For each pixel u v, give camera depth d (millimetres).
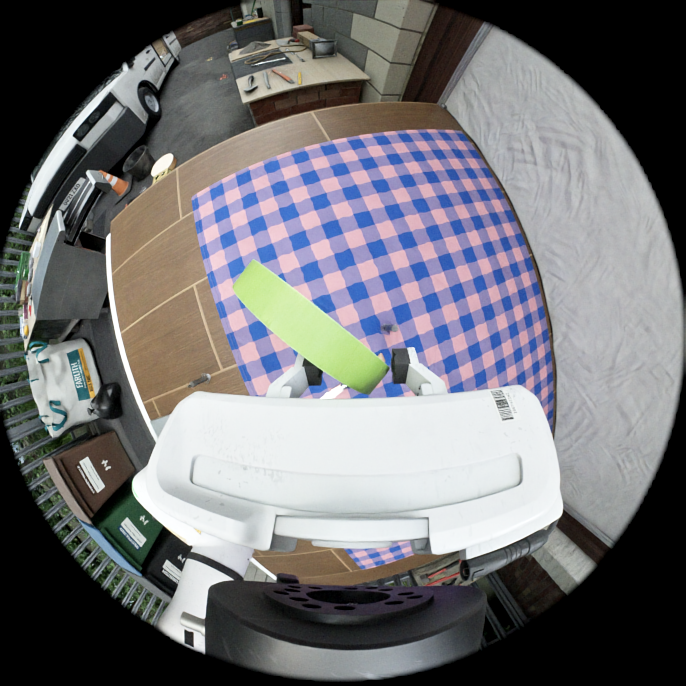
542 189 358
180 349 490
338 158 479
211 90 1152
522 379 537
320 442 86
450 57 254
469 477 67
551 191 330
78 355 1034
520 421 78
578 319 405
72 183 572
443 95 416
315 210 486
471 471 69
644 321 142
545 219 405
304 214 485
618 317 242
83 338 1257
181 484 66
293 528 52
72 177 514
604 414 304
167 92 1064
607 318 286
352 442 85
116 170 1150
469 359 523
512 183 456
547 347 538
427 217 498
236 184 471
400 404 98
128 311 474
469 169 494
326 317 111
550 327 535
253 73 520
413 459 76
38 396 587
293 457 81
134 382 489
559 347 510
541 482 51
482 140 453
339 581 565
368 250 497
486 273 513
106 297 1258
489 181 499
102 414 1037
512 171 425
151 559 750
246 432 91
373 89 640
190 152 1225
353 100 738
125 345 479
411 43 267
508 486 58
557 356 528
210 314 489
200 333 491
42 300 457
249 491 71
